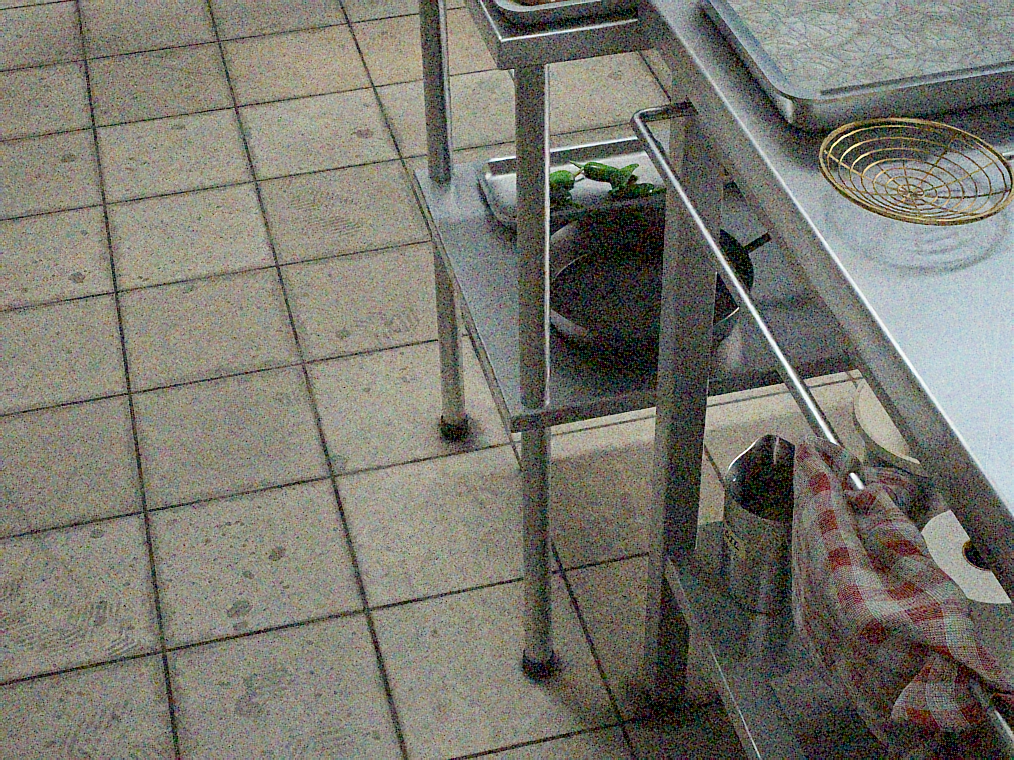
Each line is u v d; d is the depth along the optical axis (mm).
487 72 3093
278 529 2199
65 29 3252
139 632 2067
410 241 2689
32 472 2292
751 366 1774
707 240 1244
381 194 2793
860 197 1124
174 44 3198
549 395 1730
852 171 1160
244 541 2183
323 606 2094
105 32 3240
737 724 1622
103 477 2282
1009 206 1146
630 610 2078
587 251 1926
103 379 2441
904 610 953
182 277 2627
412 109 2999
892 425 1703
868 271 1093
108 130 2965
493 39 1437
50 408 2394
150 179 2843
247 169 2860
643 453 2296
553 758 1909
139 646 2050
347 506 2229
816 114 1205
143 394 2413
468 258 1933
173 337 2512
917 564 974
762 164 1199
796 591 1149
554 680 1996
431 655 2029
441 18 1920
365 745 1929
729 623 1700
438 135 2015
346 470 2282
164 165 2875
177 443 2331
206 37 3217
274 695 1988
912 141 1211
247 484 2265
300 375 2438
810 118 1208
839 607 985
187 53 3171
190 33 3230
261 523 2208
